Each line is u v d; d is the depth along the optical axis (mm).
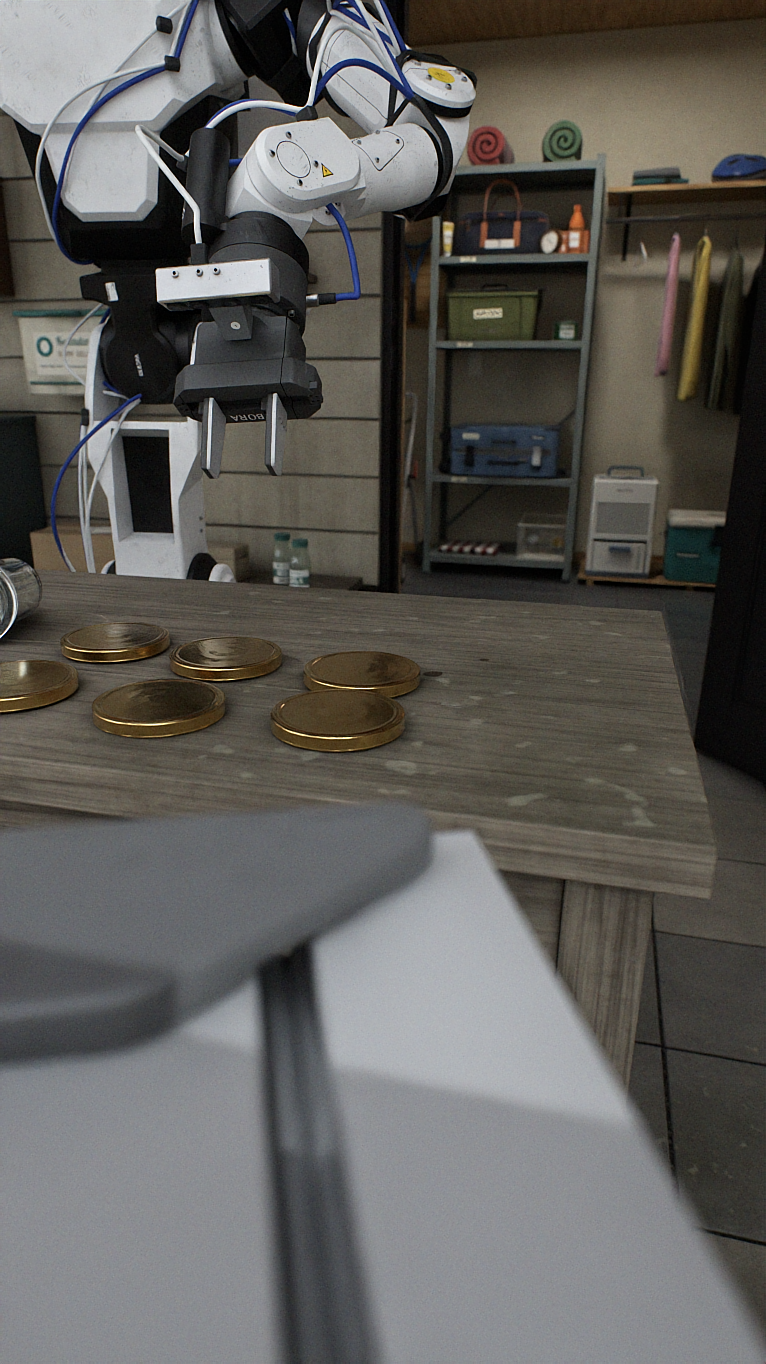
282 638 734
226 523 2502
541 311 4349
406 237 4374
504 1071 125
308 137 728
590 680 638
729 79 3857
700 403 4301
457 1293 95
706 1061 1274
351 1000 139
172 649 702
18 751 509
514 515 4704
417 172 838
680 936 1560
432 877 174
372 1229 102
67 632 746
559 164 3712
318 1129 134
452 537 4828
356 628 765
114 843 166
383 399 2293
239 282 637
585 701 596
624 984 458
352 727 522
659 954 1511
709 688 2271
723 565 2174
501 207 4246
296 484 2412
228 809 474
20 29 959
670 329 3843
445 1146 113
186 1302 94
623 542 4274
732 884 1724
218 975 136
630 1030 466
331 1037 132
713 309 4157
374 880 160
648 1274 97
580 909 451
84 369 2275
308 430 2355
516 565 4309
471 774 484
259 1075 125
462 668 662
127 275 1111
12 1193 106
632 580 4159
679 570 4119
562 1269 98
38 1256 98
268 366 688
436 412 4634
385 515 2392
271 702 589
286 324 697
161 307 1229
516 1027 134
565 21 3814
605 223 3897
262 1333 91
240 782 472
